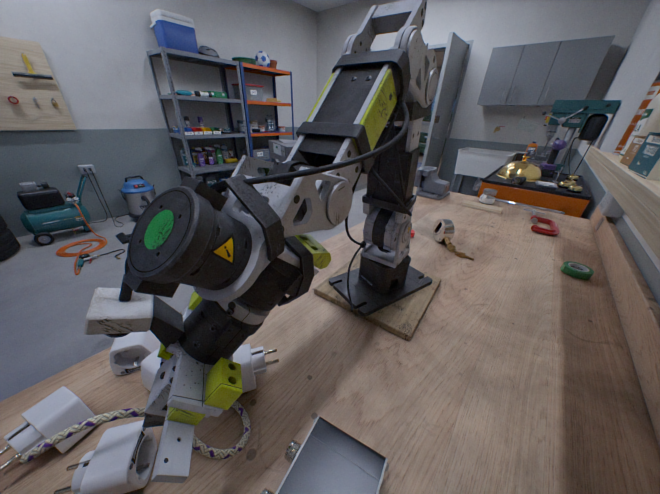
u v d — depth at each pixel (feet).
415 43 0.817
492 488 0.870
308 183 0.614
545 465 0.934
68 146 8.476
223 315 0.679
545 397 1.165
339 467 0.770
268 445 0.956
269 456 0.926
